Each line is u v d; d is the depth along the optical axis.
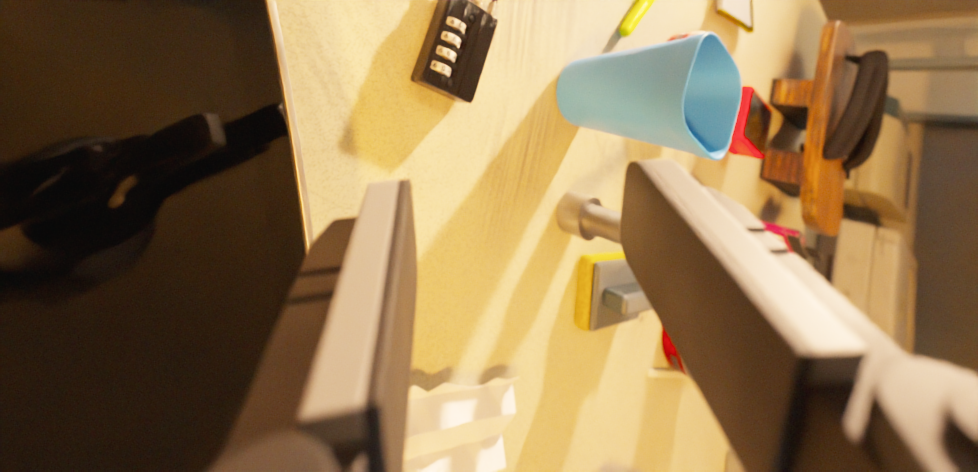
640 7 0.366
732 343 0.055
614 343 0.360
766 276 0.053
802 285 0.057
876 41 2.124
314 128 0.203
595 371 0.343
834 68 0.561
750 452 0.054
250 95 0.156
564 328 0.320
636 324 0.381
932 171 1.781
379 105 0.224
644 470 0.383
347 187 0.214
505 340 0.283
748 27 0.502
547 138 0.308
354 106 0.215
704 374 0.061
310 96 0.202
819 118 0.538
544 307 0.307
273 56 0.160
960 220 1.676
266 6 0.159
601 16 0.348
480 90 0.267
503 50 0.280
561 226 0.312
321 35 0.205
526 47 0.293
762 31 0.561
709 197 0.067
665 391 0.408
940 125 1.826
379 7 0.223
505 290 0.283
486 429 0.267
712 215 0.063
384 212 0.064
